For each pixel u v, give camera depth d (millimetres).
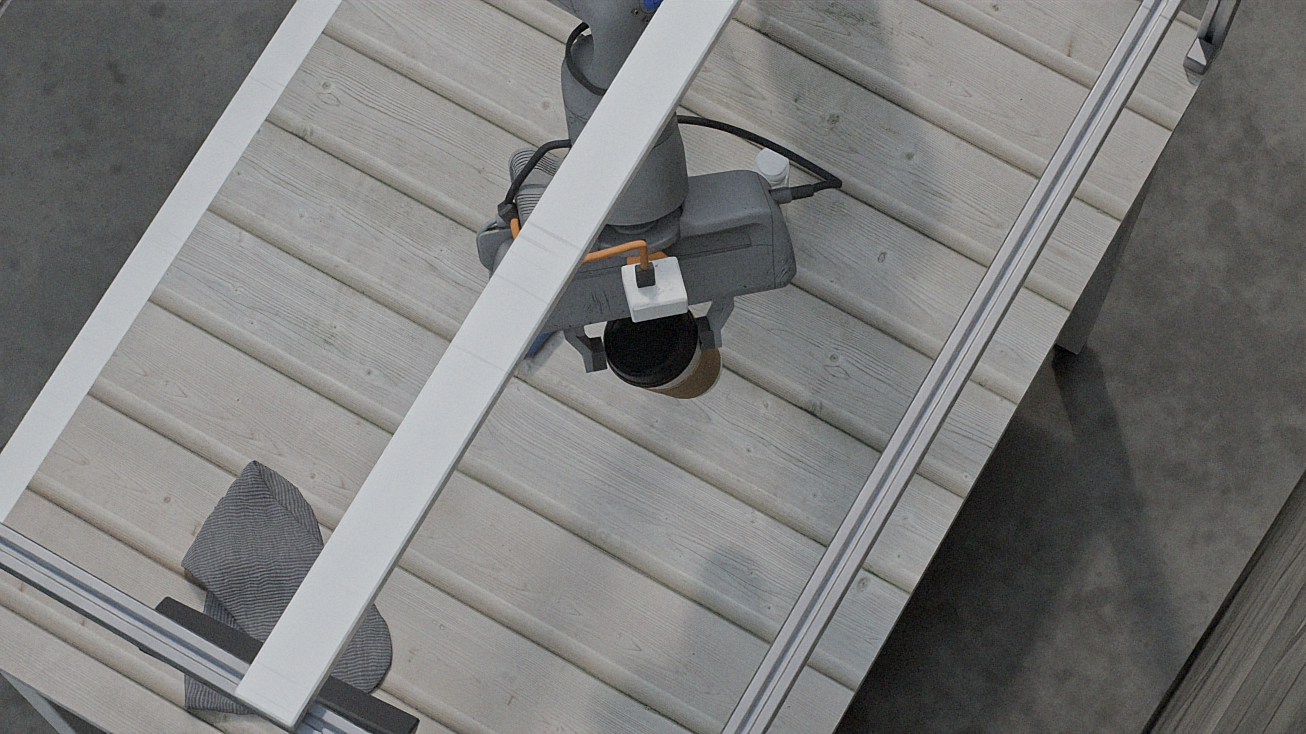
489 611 2434
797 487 2460
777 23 2565
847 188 2527
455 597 2437
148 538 2450
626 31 2040
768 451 2468
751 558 2445
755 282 2211
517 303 1826
